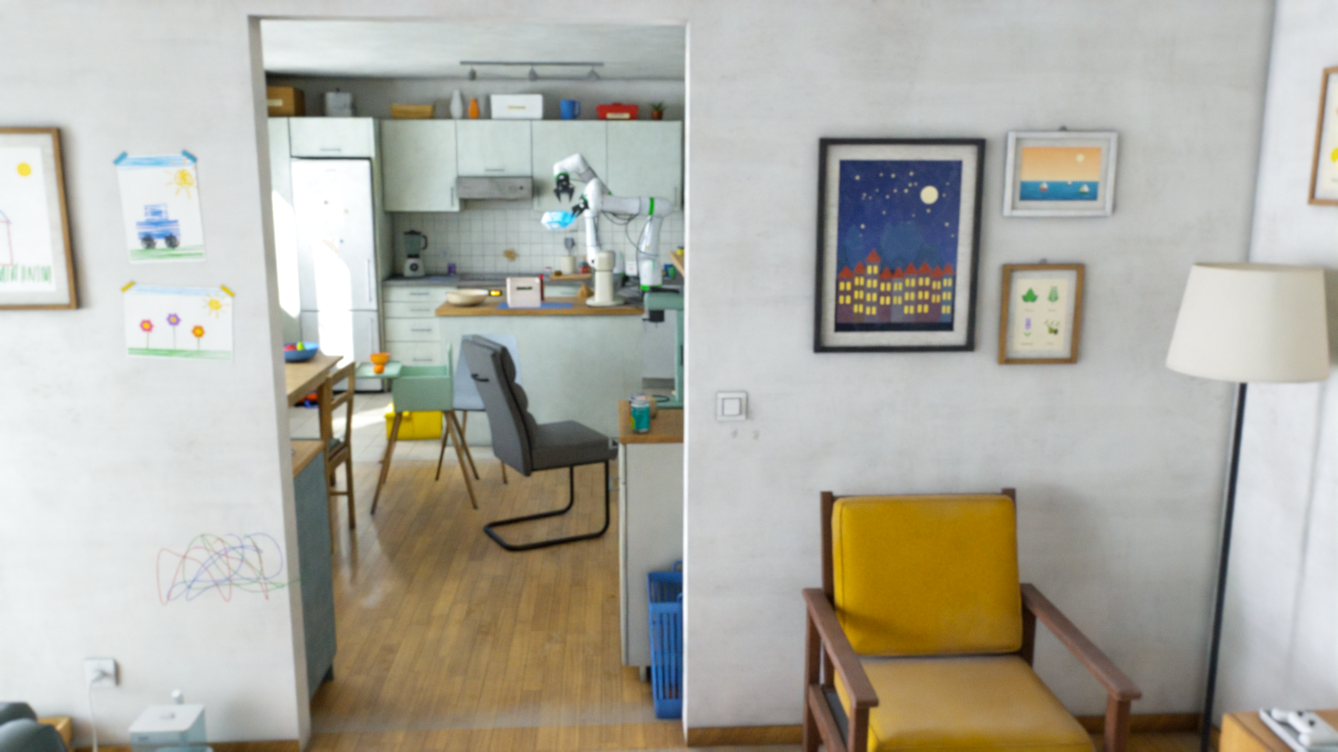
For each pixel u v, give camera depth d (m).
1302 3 2.910
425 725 3.472
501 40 6.143
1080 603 3.347
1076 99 3.041
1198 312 2.714
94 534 3.110
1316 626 2.878
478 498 5.858
